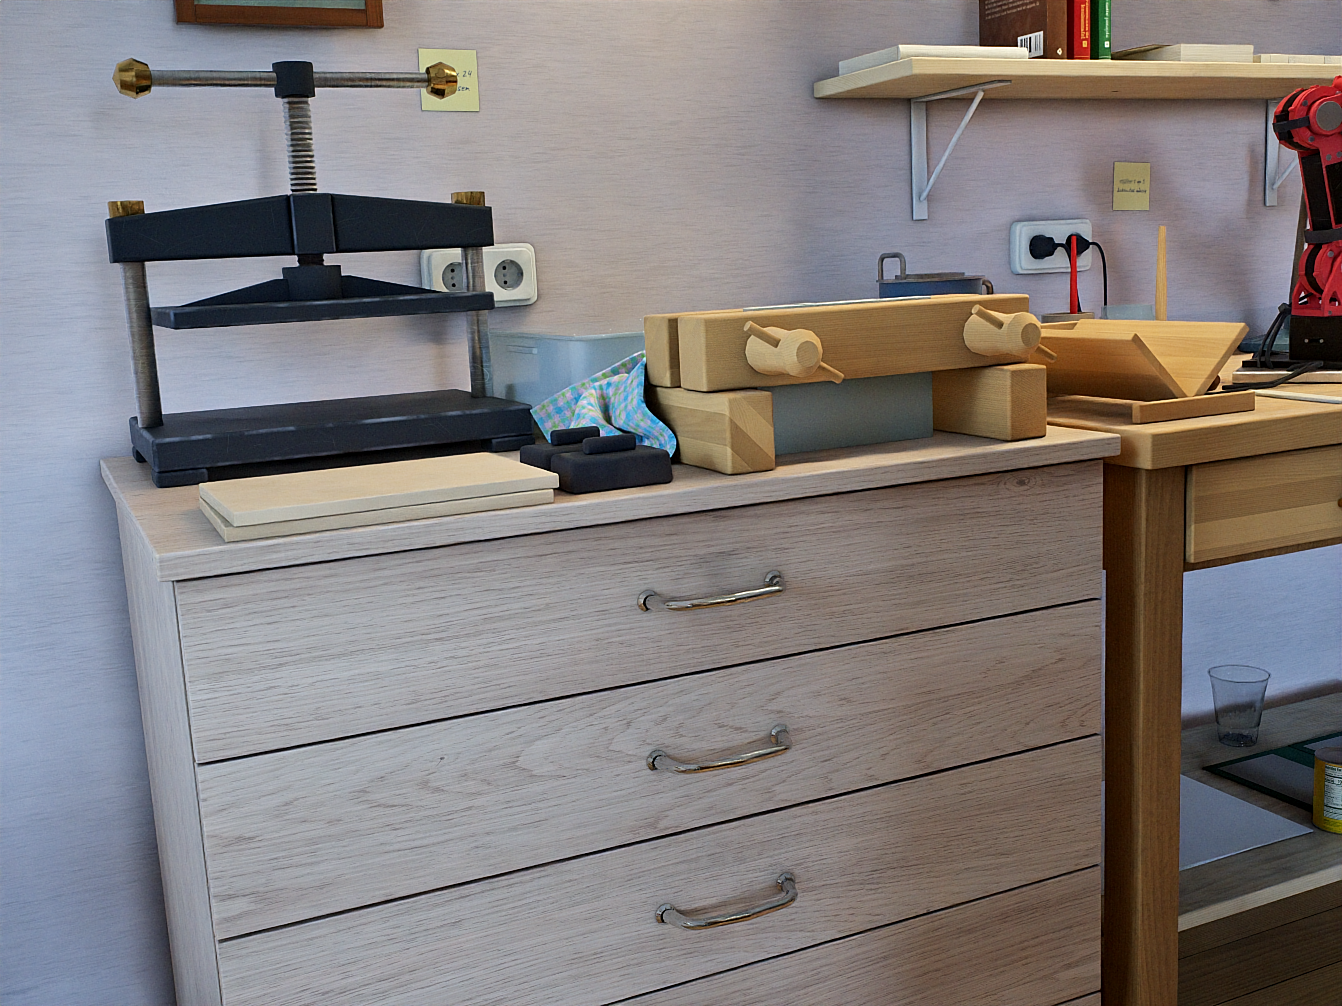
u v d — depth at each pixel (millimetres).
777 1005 1374
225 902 1128
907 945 1433
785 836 1350
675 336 1378
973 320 1414
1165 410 1523
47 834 1727
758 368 1313
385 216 1573
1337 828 1945
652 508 1228
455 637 1180
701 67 1955
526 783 1226
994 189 2192
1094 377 1632
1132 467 1506
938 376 1525
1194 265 2388
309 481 1230
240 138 1711
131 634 1737
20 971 1736
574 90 1881
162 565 1060
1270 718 2422
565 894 1258
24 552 1672
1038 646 1451
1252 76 2057
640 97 1922
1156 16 2280
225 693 1105
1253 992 1990
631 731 1263
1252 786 2122
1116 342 1528
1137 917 1585
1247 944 2124
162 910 1800
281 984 1158
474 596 1182
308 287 1546
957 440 1459
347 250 1562
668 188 1959
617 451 1273
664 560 1254
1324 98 1806
